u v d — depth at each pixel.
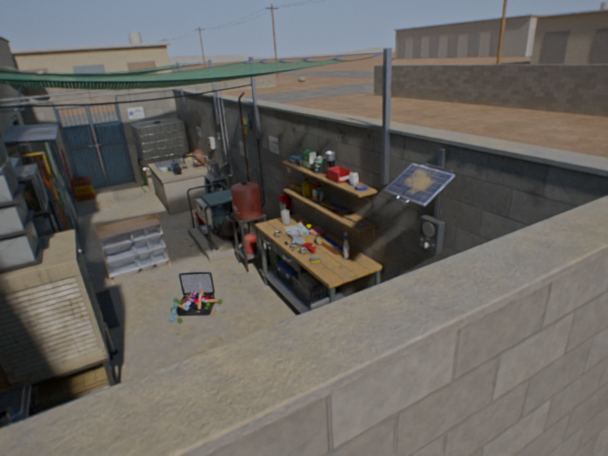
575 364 1.529
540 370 1.378
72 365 3.345
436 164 3.018
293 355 0.890
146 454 0.683
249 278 5.623
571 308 1.338
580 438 1.889
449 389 1.106
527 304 1.171
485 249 1.294
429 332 0.938
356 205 4.109
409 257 3.568
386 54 3.117
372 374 0.909
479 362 1.140
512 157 2.439
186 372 0.860
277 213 6.039
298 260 4.150
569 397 1.619
